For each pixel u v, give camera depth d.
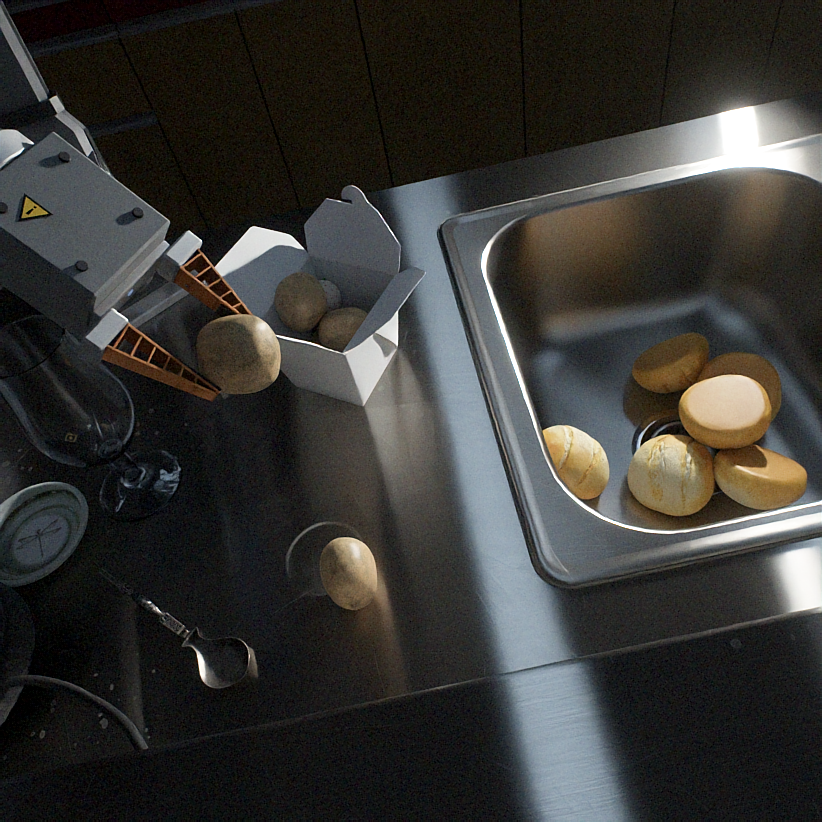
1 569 0.566
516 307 0.837
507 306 0.820
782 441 0.757
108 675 0.508
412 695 0.323
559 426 0.743
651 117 2.158
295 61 1.869
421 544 0.535
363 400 0.624
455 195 0.812
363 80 1.935
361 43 1.860
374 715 0.319
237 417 0.647
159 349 0.397
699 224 0.808
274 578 0.536
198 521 0.580
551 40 1.931
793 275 0.799
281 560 0.545
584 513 0.529
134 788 0.315
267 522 0.569
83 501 0.582
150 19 1.754
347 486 0.579
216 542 0.565
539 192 0.791
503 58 1.949
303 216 0.833
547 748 0.300
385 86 1.957
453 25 1.861
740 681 0.305
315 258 0.643
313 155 2.081
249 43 1.817
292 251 0.632
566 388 0.848
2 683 0.438
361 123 2.029
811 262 0.765
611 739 0.298
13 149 0.369
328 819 0.296
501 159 2.188
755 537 0.494
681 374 0.764
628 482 0.736
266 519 0.571
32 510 0.601
